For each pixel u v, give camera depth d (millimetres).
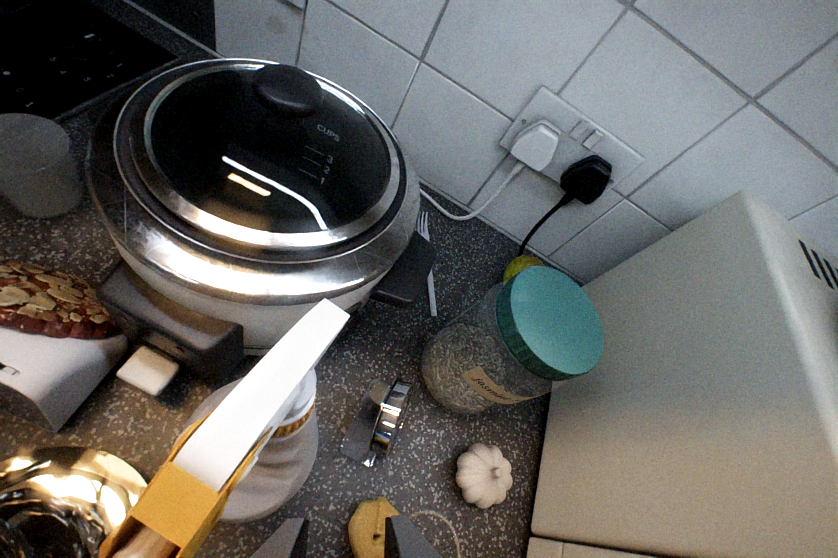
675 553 217
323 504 292
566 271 562
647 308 353
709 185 396
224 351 237
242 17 447
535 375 263
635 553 248
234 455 75
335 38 427
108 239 326
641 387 309
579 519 290
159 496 71
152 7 480
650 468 261
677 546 217
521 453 384
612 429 312
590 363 263
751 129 343
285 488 183
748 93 324
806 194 365
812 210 374
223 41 482
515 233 549
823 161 341
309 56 456
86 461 237
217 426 77
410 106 458
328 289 222
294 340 103
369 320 393
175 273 191
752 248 282
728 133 353
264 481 175
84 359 232
